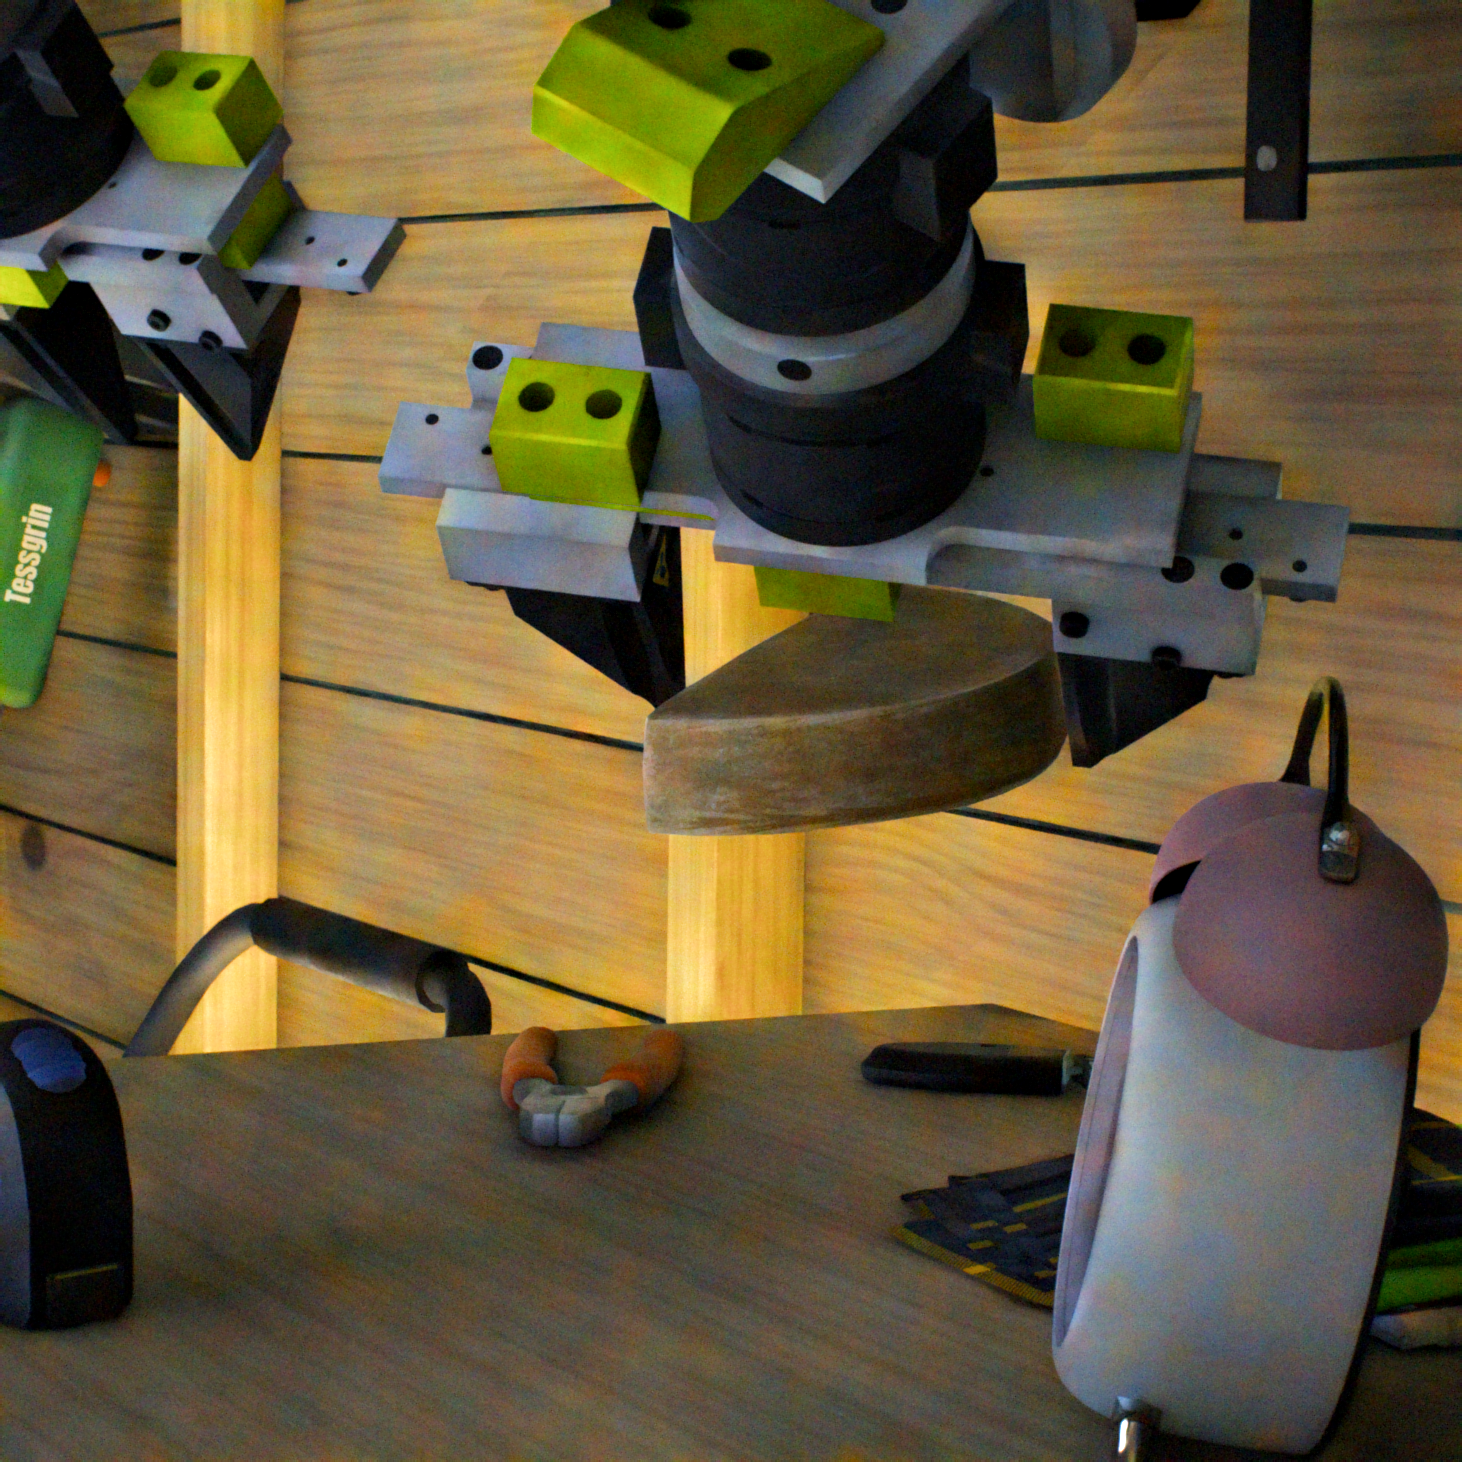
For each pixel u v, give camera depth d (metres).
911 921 1.682
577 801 1.955
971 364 0.823
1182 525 0.870
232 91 1.047
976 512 0.853
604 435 0.847
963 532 0.852
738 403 0.817
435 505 2.093
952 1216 1.114
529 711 2.000
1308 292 1.431
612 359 0.883
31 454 2.335
